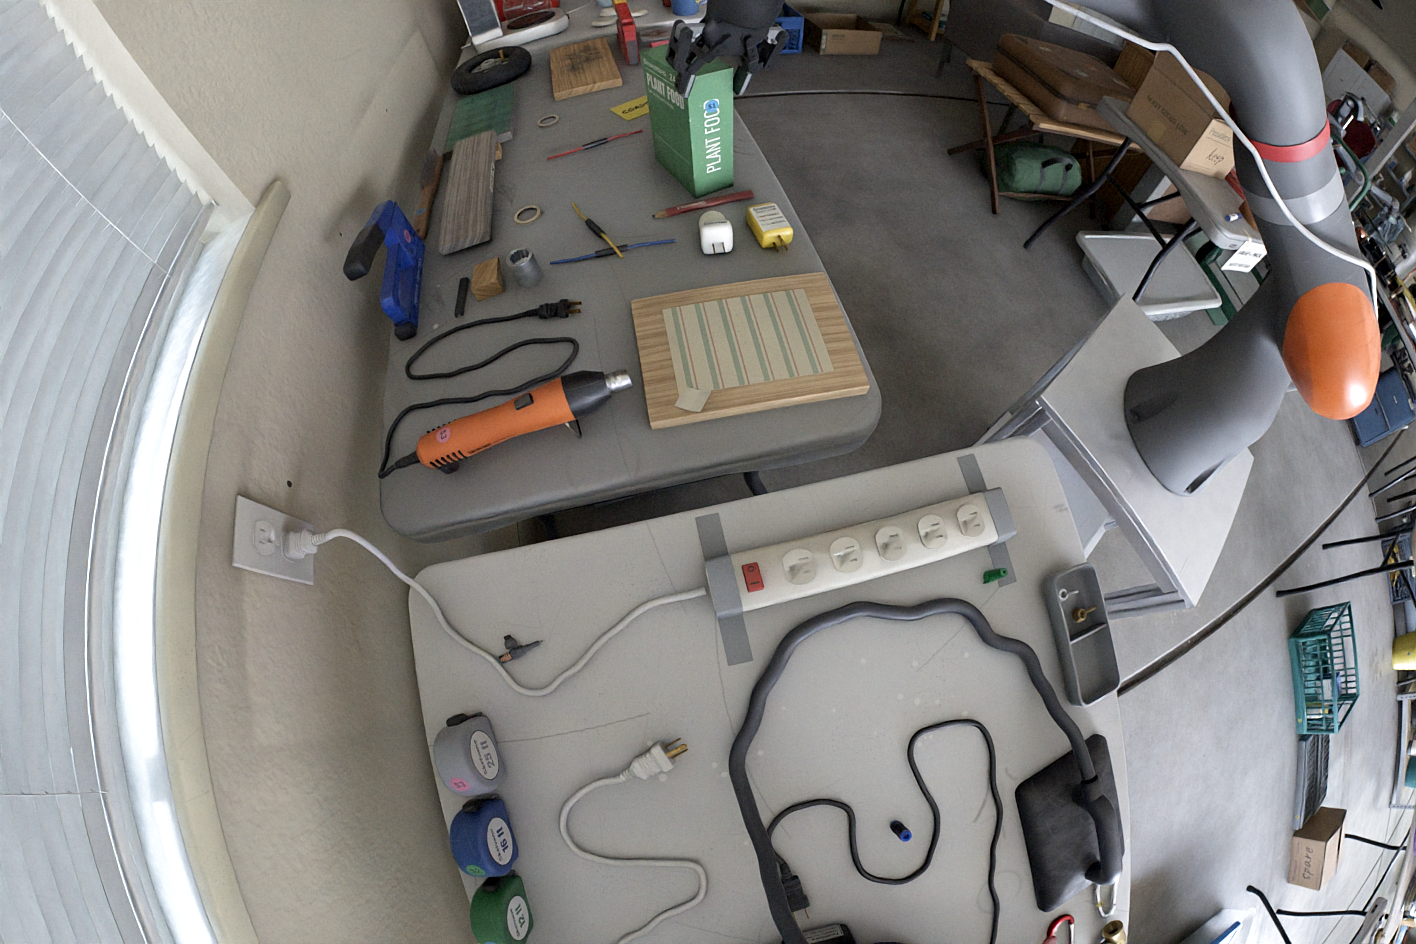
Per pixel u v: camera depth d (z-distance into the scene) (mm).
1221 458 451
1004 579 445
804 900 349
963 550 436
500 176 691
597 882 378
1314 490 1072
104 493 203
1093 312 1393
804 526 478
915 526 443
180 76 189
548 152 702
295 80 383
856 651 437
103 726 152
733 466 522
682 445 513
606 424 526
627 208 635
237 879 192
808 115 1796
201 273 337
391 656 538
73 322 168
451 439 469
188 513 260
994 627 431
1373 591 829
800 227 604
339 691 420
